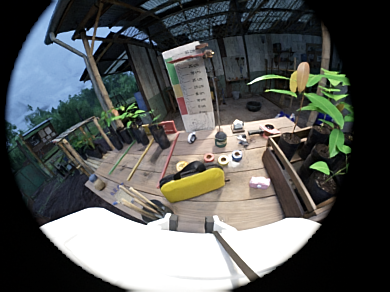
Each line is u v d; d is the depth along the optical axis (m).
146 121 2.917
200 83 0.639
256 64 2.528
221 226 0.061
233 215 0.260
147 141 0.872
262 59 2.368
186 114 0.789
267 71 2.509
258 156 0.442
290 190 0.173
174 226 0.074
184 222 0.290
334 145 0.081
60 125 6.827
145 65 2.508
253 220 0.212
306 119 1.196
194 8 2.071
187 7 2.124
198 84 0.646
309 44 1.334
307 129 0.259
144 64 2.463
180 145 0.752
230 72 2.931
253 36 2.073
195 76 0.622
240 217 0.242
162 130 0.697
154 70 2.991
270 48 2.073
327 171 0.078
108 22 1.363
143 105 2.677
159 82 3.256
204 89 0.655
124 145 0.983
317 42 1.138
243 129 0.650
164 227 0.070
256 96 2.900
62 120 7.156
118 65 3.372
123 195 0.440
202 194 0.385
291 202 0.154
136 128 0.838
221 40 2.459
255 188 0.314
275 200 0.230
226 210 0.287
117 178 0.585
